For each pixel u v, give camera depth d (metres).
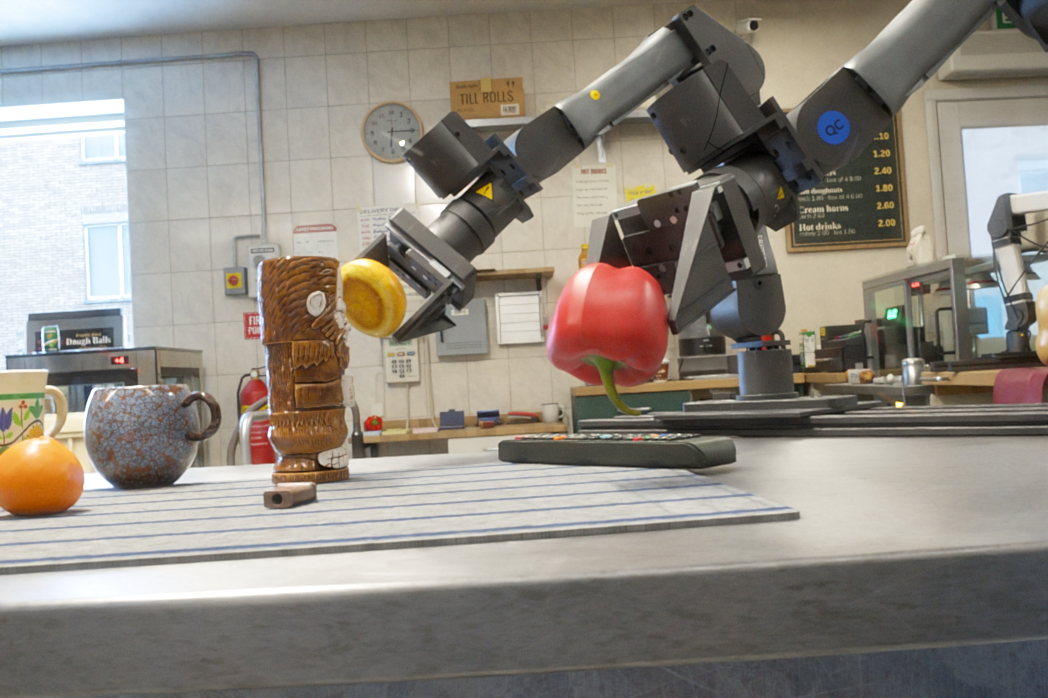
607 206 4.848
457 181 1.004
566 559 0.426
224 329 4.832
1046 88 4.854
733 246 0.698
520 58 4.870
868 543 0.420
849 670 0.439
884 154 4.838
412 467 0.941
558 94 4.865
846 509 0.518
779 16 4.876
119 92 4.864
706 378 4.400
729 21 4.876
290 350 0.793
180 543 0.510
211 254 4.842
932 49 0.773
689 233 0.665
